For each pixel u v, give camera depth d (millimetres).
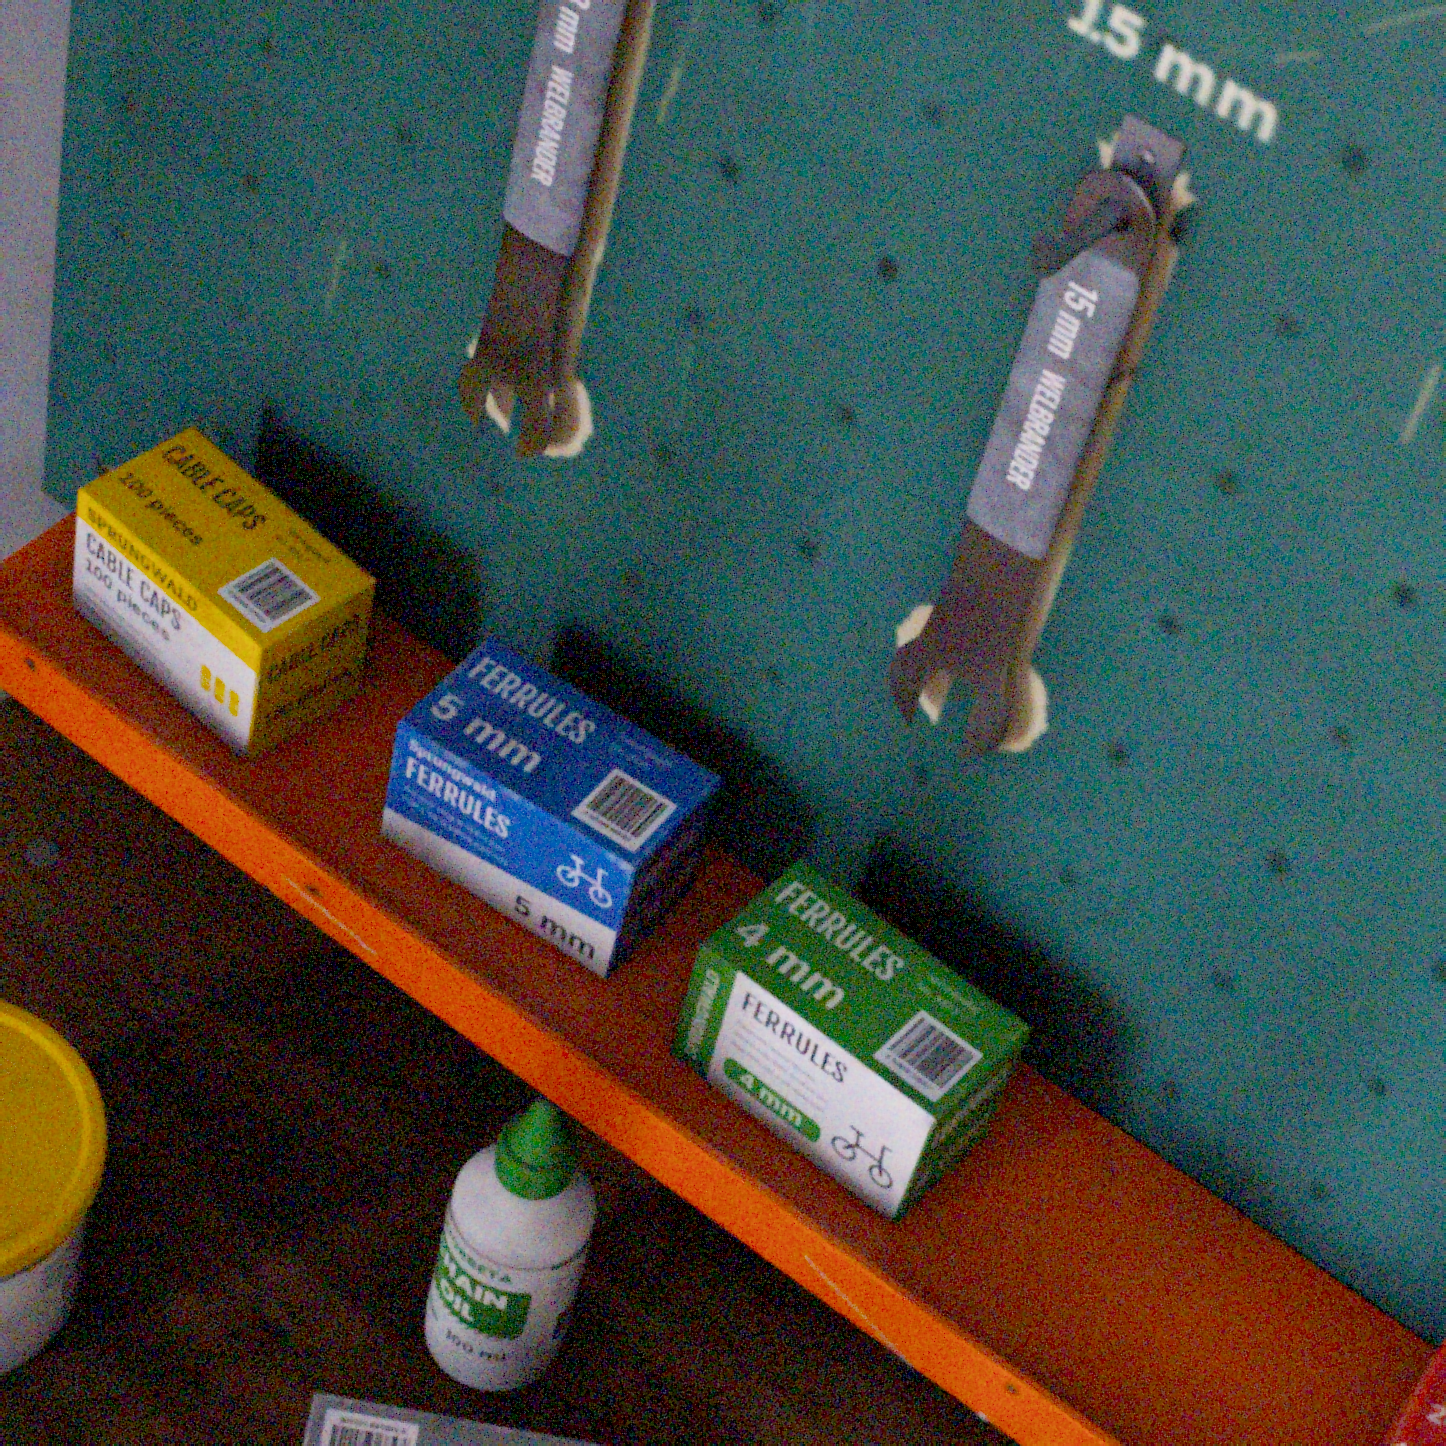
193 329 1016
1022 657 875
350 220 944
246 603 958
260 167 955
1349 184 731
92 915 1119
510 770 934
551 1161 955
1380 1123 888
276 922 1131
